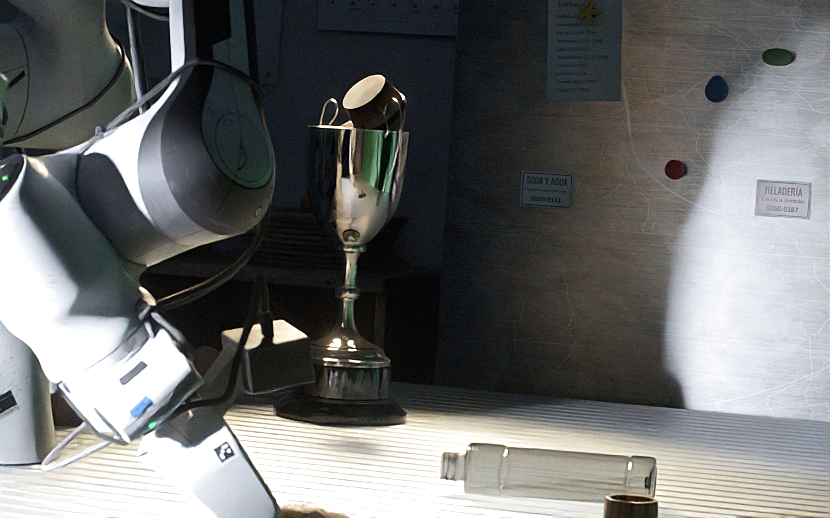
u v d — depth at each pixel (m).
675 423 2.625
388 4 3.900
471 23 3.165
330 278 3.550
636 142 3.097
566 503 1.970
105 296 1.467
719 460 2.320
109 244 1.489
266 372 1.515
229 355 1.533
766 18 3.037
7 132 1.977
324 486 1.975
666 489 2.089
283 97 3.975
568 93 3.124
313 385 2.434
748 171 3.050
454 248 3.181
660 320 3.093
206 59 1.494
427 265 3.900
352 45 3.932
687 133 3.075
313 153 2.437
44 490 1.849
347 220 2.431
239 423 2.368
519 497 1.985
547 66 3.132
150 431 1.500
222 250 4.018
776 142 3.037
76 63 1.965
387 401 2.454
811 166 3.023
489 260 3.166
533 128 3.141
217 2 1.536
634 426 2.570
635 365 3.105
